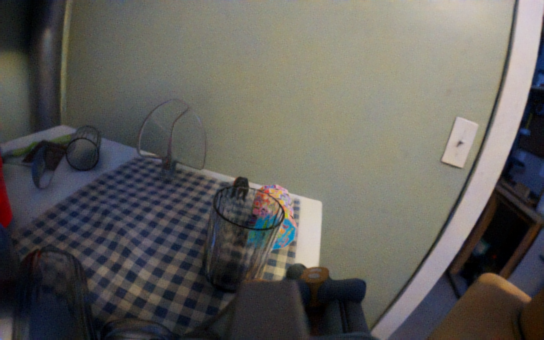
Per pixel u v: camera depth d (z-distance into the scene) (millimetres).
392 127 502
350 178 563
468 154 468
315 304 101
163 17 540
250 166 615
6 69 449
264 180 618
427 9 396
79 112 707
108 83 641
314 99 526
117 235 261
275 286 50
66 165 390
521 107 378
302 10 468
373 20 438
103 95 659
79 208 293
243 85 554
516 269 934
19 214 240
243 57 532
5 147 382
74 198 308
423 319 1182
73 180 353
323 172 575
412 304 621
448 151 476
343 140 540
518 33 328
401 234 575
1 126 481
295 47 499
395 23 428
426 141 490
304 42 491
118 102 652
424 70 443
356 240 612
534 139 1350
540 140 1275
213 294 227
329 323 81
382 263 616
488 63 390
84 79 660
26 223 232
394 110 489
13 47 446
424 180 518
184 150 647
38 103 532
